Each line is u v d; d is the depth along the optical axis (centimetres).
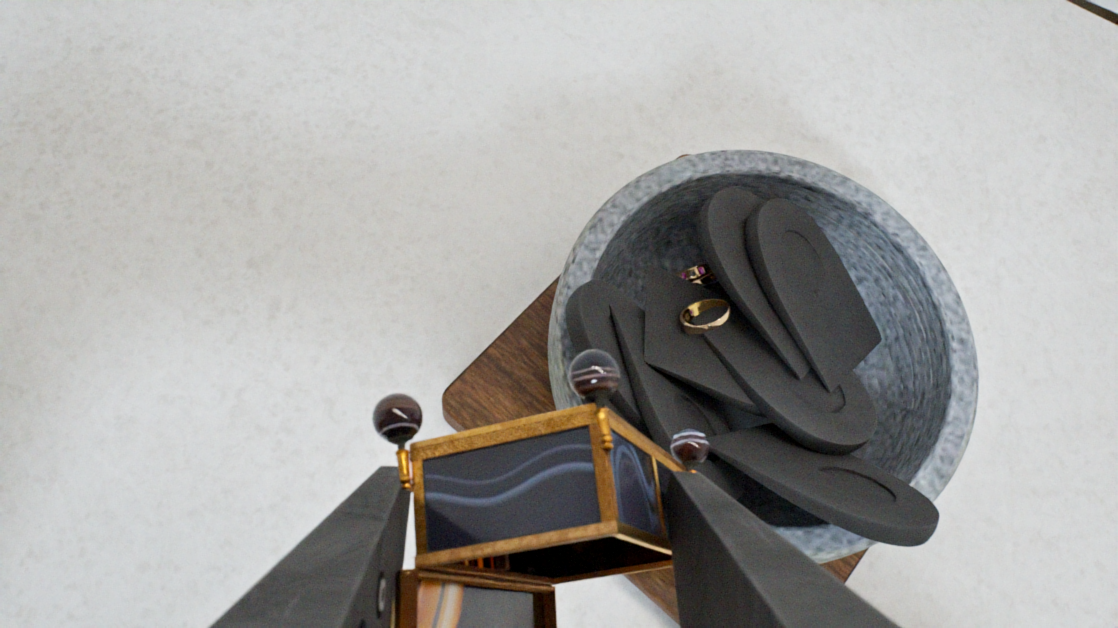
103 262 41.7
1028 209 50.0
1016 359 46.0
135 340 40.4
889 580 40.5
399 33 49.3
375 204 44.8
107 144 44.2
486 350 40.4
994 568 41.3
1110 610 41.2
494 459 17.2
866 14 54.4
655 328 33.8
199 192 43.8
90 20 47.1
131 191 43.4
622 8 52.0
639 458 18.9
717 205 35.9
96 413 38.9
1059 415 45.0
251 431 39.5
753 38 52.4
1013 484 43.1
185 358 40.4
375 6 49.8
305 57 47.8
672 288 36.2
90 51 46.3
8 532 36.5
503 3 51.0
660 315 34.5
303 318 41.9
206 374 40.2
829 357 35.4
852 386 35.6
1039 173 51.2
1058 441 44.4
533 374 40.2
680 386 33.6
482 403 39.4
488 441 17.3
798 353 35.0
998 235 49.0
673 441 23.5
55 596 35.7
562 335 33.3
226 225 43.3
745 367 34.0
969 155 51.0
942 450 33.4
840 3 54.5
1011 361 45.9
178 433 39.0
